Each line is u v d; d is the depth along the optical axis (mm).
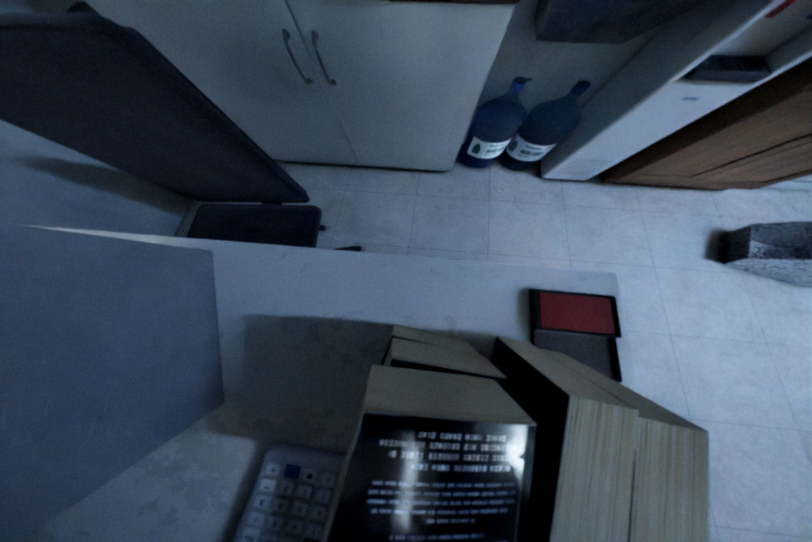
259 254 267
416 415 92
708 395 826
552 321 224
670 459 109
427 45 520
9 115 296
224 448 203
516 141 992
